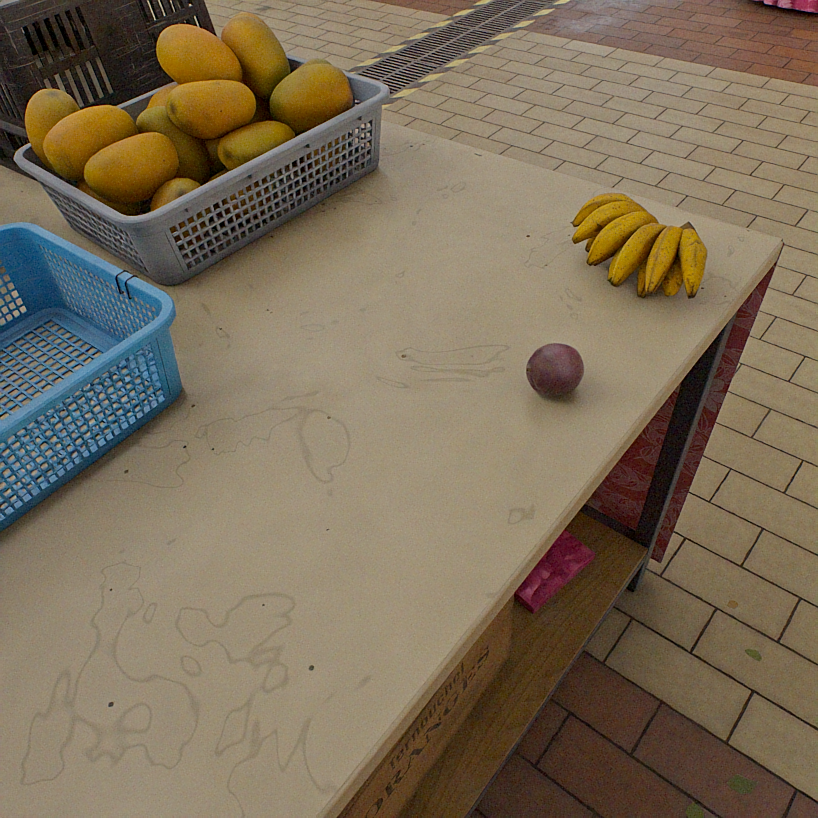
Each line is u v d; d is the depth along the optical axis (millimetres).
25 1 950
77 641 568
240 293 872
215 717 519
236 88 880
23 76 986
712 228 891
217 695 530
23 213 1046
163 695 533
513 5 3989
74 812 482
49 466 651
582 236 831
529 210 950
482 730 1147
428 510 630
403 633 552
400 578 585
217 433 713
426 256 895
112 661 554
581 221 854
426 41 3729
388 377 750
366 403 726
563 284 835
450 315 813
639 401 700
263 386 755
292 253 923
